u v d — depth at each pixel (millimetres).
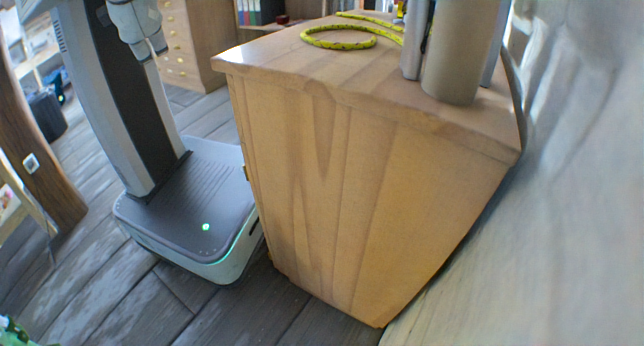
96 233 942
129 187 742
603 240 69
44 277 706
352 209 400
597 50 100
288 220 543
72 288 716
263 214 597
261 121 390
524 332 105
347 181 367
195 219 734
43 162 722
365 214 390
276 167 444
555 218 130
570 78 149
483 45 195
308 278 710
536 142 214
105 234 946
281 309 788
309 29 415
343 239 469
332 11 1378
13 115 516
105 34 461
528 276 135
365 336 720
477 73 217
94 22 412
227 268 703
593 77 108
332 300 728
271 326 743
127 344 619
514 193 226
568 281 88
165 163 838
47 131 1444
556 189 142
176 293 798
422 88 267
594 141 100
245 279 863
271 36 418
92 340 586
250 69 317
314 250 566
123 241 932
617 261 54
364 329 738
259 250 952
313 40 363
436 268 375
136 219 719
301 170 410
